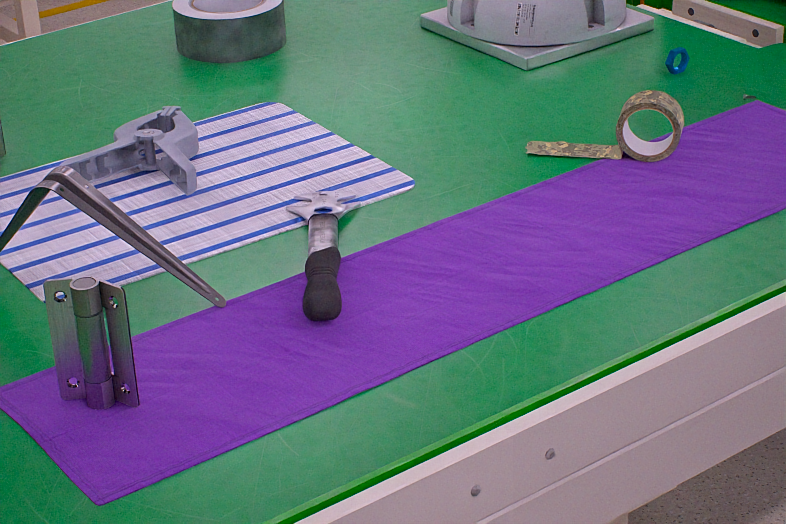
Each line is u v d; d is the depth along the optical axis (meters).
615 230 1.449
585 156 1.586
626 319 1.316
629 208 1.484
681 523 2.393
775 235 1.432
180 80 1.806
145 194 1.551
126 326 1.194
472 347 1.288
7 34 3.840
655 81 1.749
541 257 1.410
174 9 1.858
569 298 1.347
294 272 1.408
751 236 1.432
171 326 1.333
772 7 1.933
